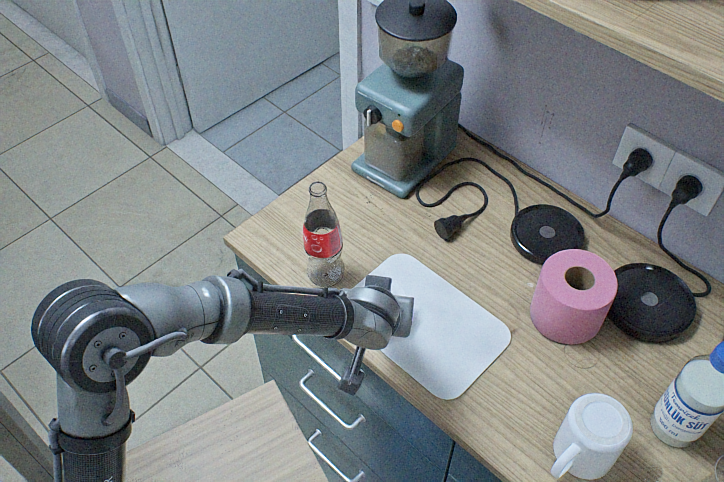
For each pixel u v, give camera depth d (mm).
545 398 1017
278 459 1003
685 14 811
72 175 2538
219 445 1016
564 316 1019
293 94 2809
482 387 1028
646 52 779
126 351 552
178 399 1998
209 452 1010
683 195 1044
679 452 967
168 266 2286
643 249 1184
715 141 1011
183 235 2365
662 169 1091
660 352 1063
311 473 991
